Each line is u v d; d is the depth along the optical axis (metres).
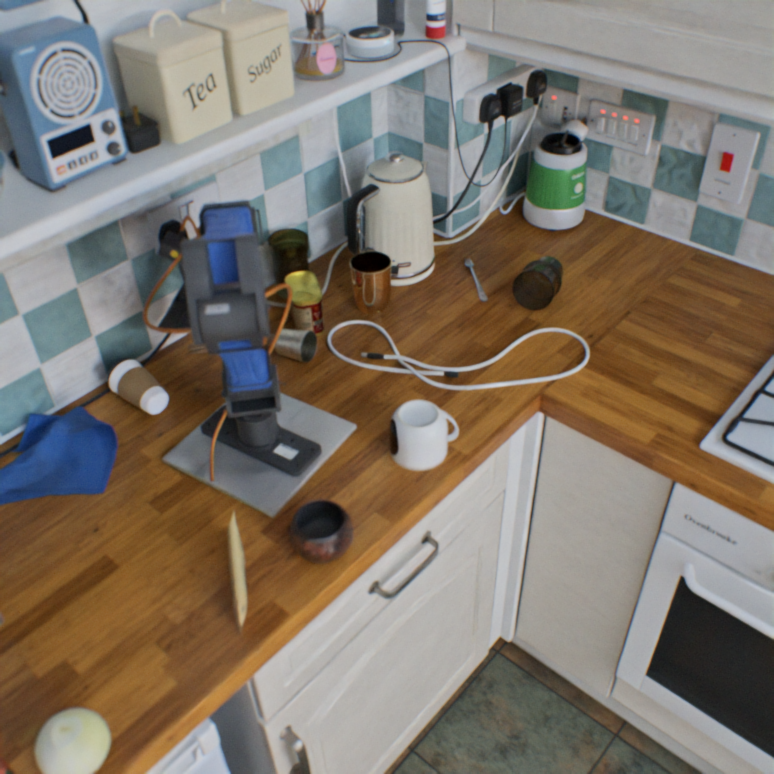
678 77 1.277
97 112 1.070
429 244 1.623
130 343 1.455
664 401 1.361
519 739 1.854
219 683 0.996
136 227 1.359
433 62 1.459
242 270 0.963
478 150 1.729
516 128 1.806
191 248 0.958
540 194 1.741
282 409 1.359
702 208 1.675
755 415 1.316
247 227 1.131
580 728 1.869
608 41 1.299
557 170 1.696
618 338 1.494
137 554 1.149
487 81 1.643
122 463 1.286
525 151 1.877
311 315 1.489
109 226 1.318
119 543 1.165
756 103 1.218
